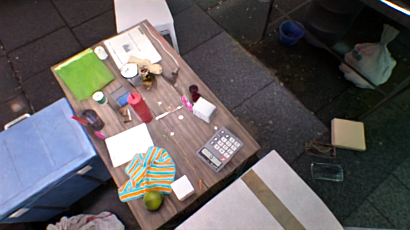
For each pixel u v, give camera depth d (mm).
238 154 928
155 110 1016
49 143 1141
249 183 677
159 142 952
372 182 1648
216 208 650
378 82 1846
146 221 827
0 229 1365
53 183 1077
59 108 1224
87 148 1132
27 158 1110
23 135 1161
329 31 1965
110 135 968
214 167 877
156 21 1726
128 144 940
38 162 1101
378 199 1602
